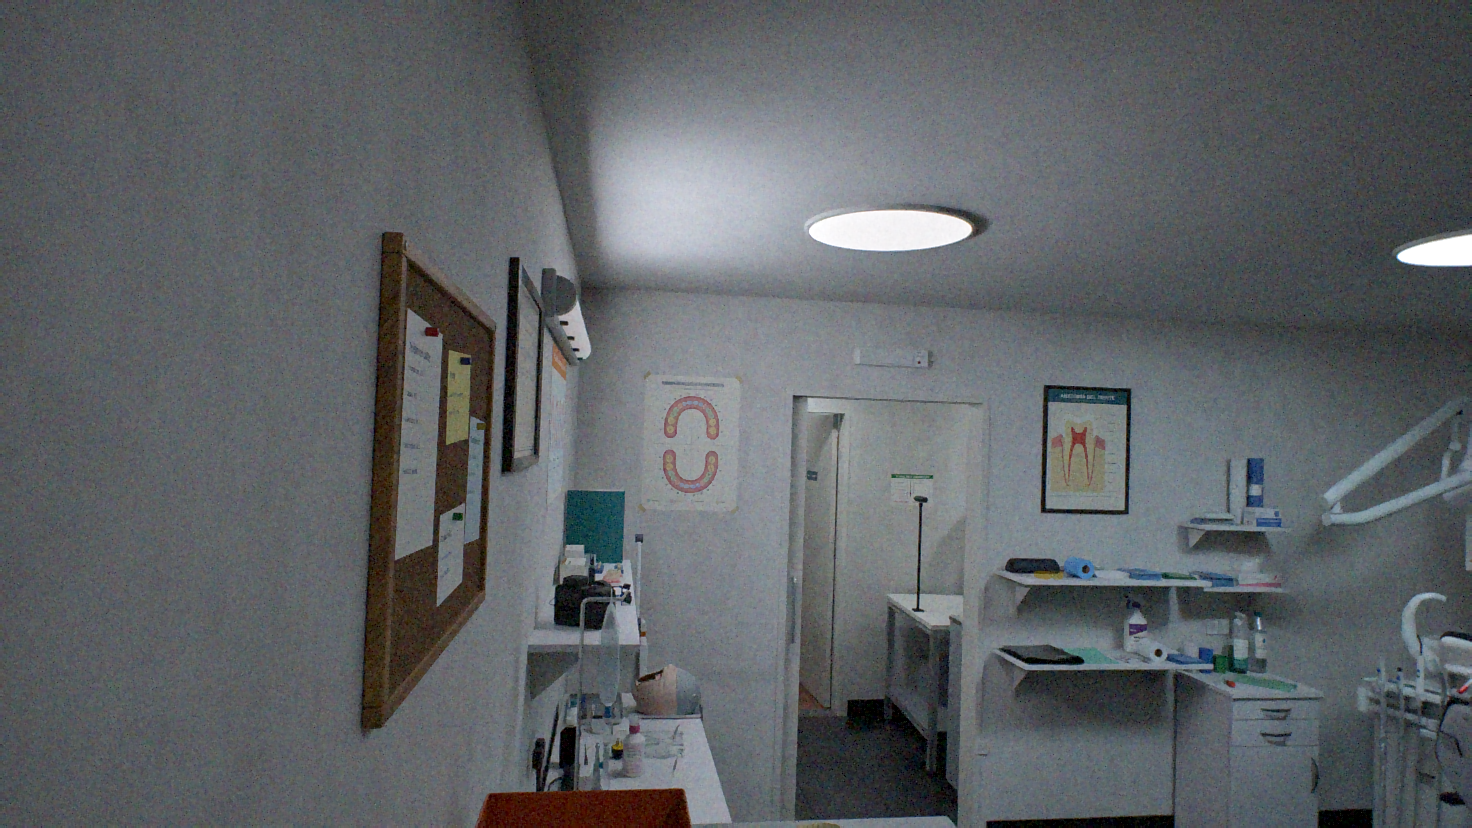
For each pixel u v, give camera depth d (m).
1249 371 4.084
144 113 0.295
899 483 5.691
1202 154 1.801
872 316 3.823
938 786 4.490
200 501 0.345
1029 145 1.782
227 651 0.375
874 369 3.820
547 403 2.054
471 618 1.037
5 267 0.231
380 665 0.585
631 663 3.641
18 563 0.241
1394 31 1.262
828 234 2.538
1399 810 3.206
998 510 3.890
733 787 3.692
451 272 0.838
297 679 0.461
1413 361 4.213
